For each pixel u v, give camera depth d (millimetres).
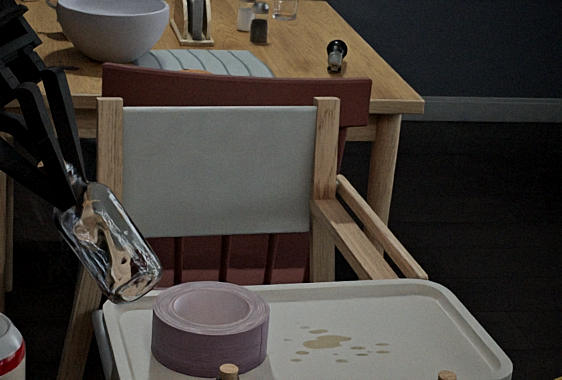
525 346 2810
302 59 2272
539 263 3274
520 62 4441
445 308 1326
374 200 2164
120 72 1728
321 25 2555
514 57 4429
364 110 1782
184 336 1134
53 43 2237
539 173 3981
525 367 2714
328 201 1636
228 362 1144
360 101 1773
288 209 1654
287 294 1320
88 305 1638
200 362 1140
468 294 3051
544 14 4387
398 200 3642
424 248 3308
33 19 2401
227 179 1612
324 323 1272
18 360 889
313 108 1608
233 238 2145
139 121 1548
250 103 1733
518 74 4458
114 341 1176
